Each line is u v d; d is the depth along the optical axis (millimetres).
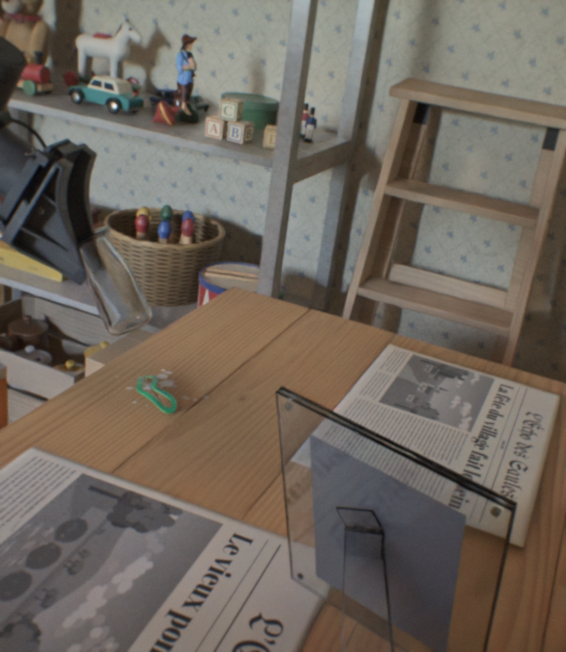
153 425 916
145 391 955
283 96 1441
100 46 1875
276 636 649
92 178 2189
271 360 1109
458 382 1106
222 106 1563
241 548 742
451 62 1699
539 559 786
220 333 1168
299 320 1251
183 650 623
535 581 755
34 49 1883
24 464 816
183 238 1861
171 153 2059
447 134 1754
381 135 1816
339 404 1003
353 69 1730
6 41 730
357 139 1842
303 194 1946
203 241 1998
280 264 1592
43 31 1895
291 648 640
